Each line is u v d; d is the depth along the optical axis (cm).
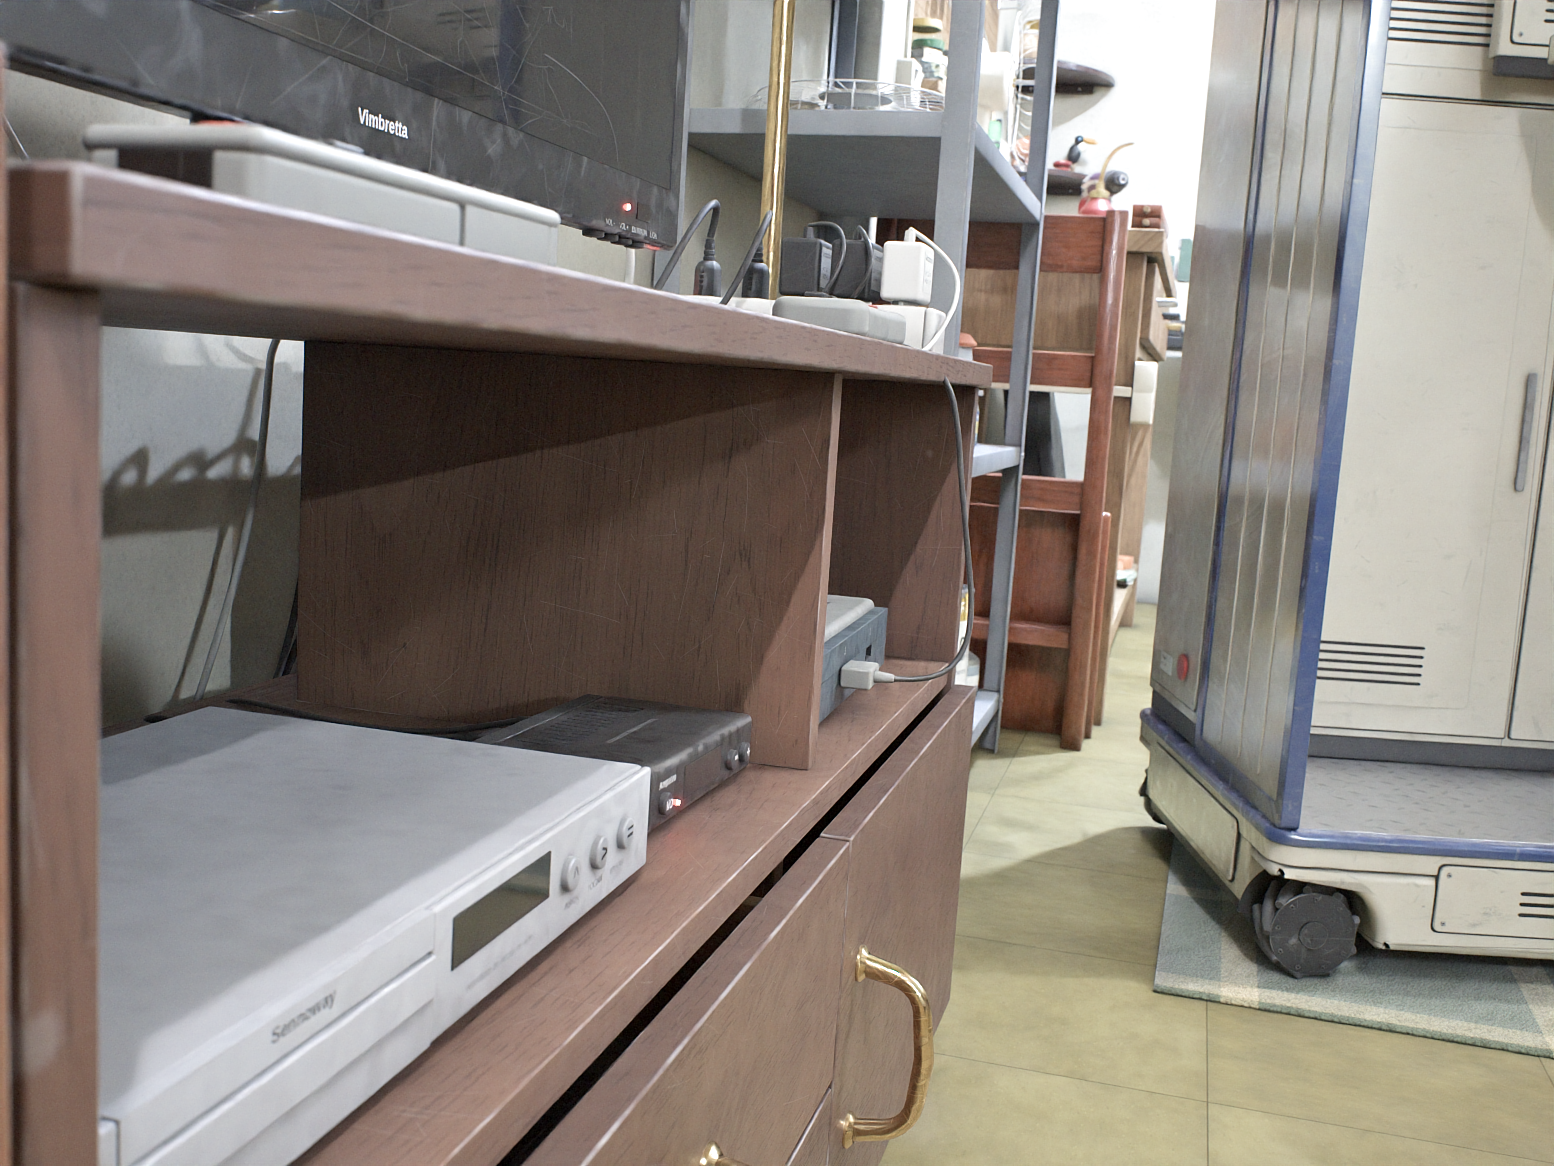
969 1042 134.4
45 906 24.2
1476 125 171.7
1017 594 256.4
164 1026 36.1
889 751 123.3
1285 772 148.9
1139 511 390.6
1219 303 183.1
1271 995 148.7
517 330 36.7
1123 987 149.4
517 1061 46.5
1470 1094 130.0
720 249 197.0
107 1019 36.3
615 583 86.1
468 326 34.4
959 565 120.1
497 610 88.4
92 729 24.9
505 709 89.0
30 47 44.5
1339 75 147.0
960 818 120.8
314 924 43.3
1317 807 158.9
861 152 177.1
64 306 23.3
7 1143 21.4
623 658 86.5
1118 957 157.4
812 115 166.6
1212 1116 123.0
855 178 199.2
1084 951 158.6
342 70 59.8
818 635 83.3
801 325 62.0
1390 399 175.8
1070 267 237.0
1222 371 180.0
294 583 110.0
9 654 23.3
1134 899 176.4
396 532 89.7
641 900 61.6
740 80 198.1
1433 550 178.0
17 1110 24.2
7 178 22.3
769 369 82.2
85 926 25.2
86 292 23.8
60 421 23.5
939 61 271.4
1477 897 149.3
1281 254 161.4
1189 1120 122.1
